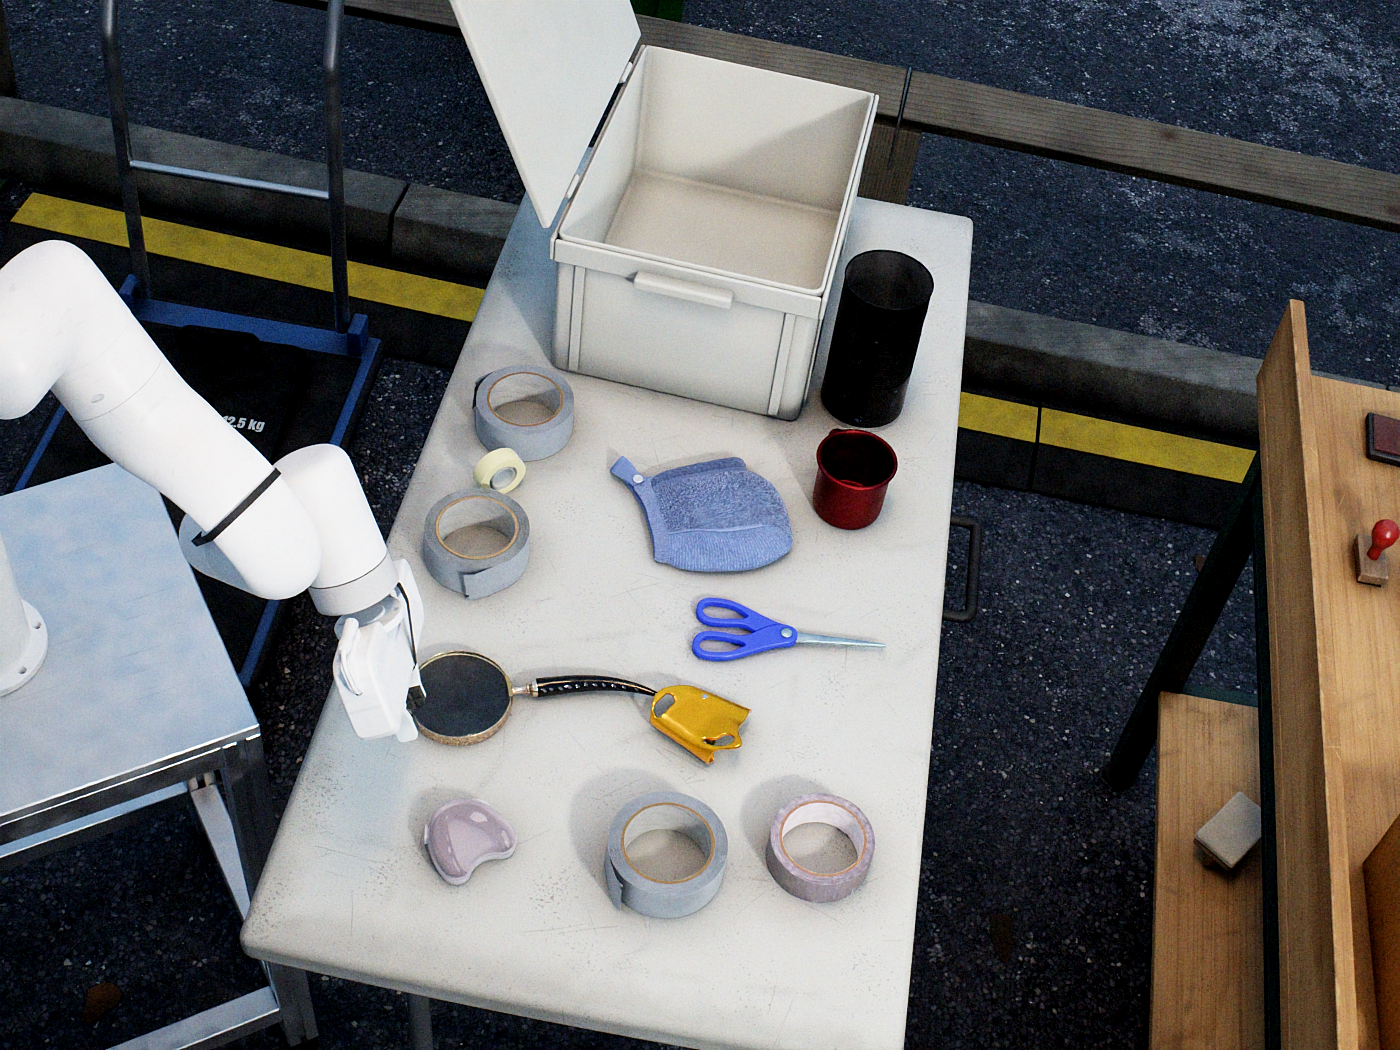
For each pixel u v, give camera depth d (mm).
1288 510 1804
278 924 1435
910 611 1823
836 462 1929
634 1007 1434
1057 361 3136
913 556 1882
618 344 1973
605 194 2122
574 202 1929
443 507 1775
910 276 1975
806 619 1794
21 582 1637
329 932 1439
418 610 1531
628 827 1528
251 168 3181
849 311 1920
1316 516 1727
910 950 1521
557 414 1901
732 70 2189
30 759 1490
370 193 3179
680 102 2234
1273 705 1691
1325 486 1919
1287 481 1833
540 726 1642
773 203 2306
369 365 2803
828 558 1862
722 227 2252
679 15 3702
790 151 2256
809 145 2245
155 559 1689
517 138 1811
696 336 1945
